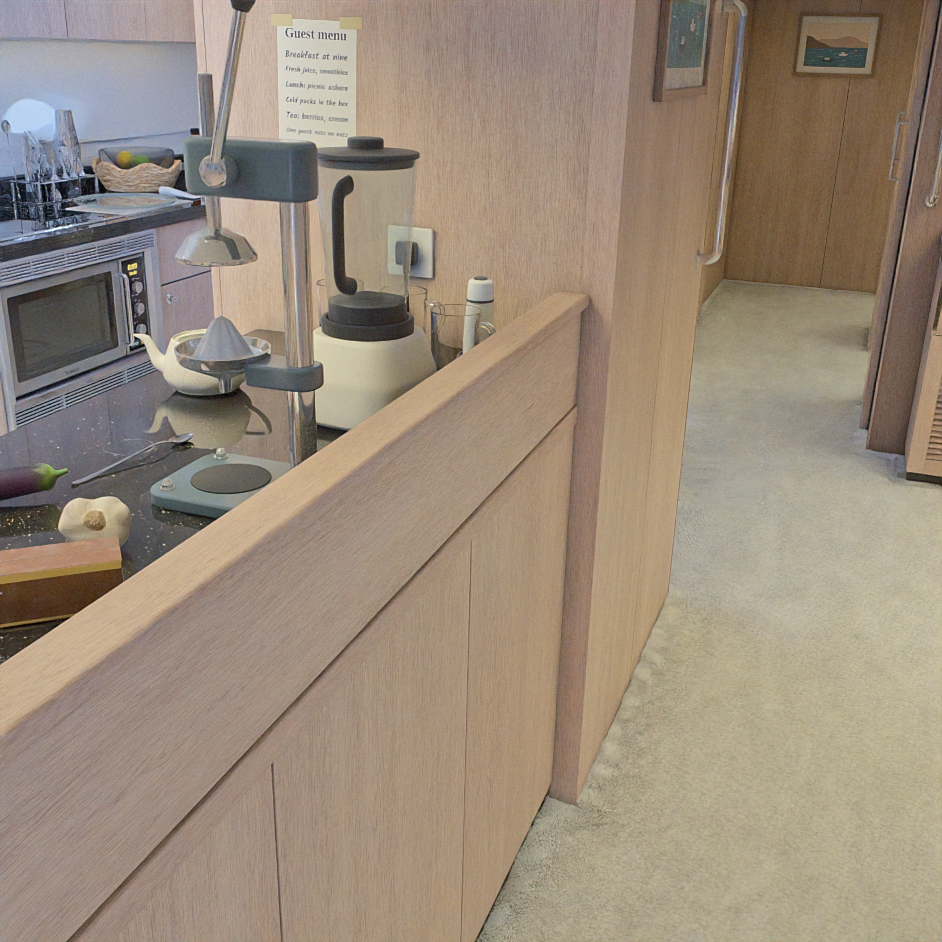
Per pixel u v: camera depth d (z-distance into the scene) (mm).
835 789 2187
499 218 1758
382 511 1096
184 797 817
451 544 1305
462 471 1314
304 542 942
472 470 1350
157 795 781
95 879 725
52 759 663
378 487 1077
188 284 3506
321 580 986
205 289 3601
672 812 2107
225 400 1585
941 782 2217
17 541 1123
